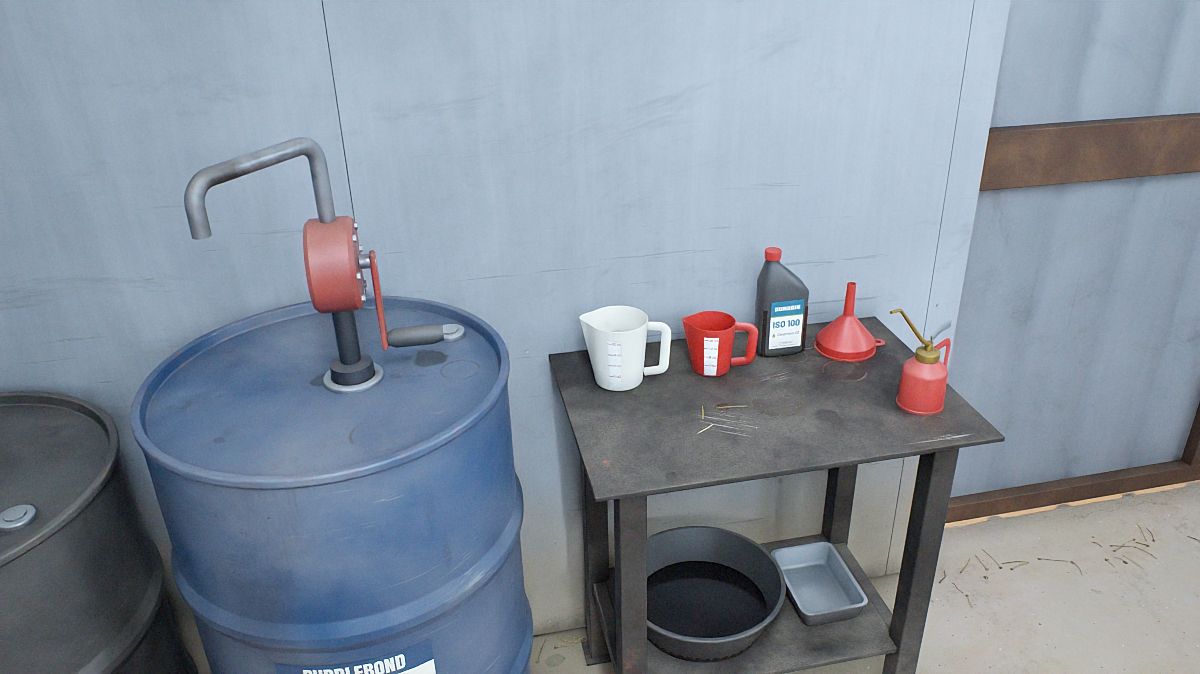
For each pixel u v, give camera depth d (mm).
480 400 1402
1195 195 2292
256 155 1198
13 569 1276
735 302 1948
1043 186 2185
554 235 1795
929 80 1811
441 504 1325
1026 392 2483
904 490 2295
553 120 1692
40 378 1708
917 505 1736
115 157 1562
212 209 1636
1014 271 2279
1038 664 2150
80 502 1362
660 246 1853
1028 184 2127
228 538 1260
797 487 2217
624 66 1675
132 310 1688
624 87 1692
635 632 1694
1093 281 2346
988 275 2268
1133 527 2582
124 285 1664
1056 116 2107
